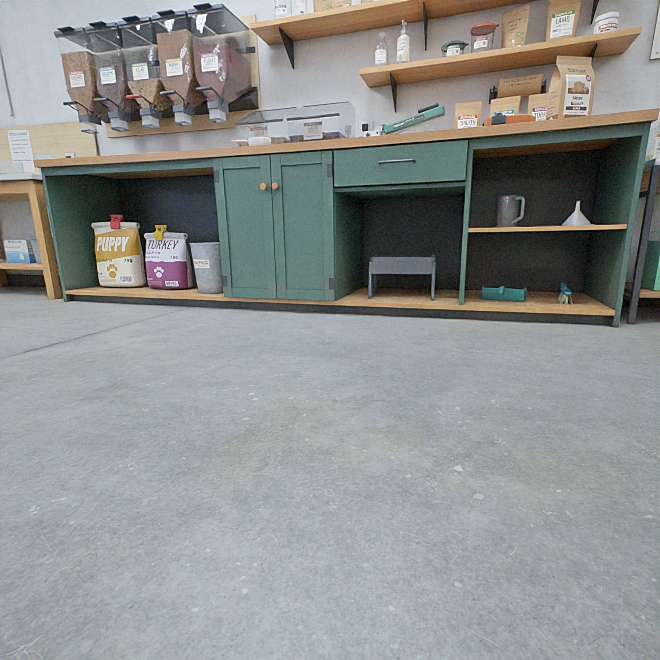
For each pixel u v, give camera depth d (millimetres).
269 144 2134
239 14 2643
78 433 957
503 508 679
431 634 473
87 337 1841
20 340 1806
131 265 2841
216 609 507
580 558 579
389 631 477
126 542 619
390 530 632
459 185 1942
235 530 637
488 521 650
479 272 2541
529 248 2433
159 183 3053
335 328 1944
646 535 623
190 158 2285
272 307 2416
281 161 2143
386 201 2609
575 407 1056
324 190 2110
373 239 2685
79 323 2131
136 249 2848
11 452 882
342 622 488
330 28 2420
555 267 2416
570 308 1937
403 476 768
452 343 1659
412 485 741
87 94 2707
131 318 2240
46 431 971
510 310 1996
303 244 2213
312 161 2096
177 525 651
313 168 2109
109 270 2857
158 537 627
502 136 1850
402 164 1975
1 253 3628
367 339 1738
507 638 469
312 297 2257
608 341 1659
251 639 470
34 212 2802
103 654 460
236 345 1675
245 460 829
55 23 3030
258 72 2668
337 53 2523
